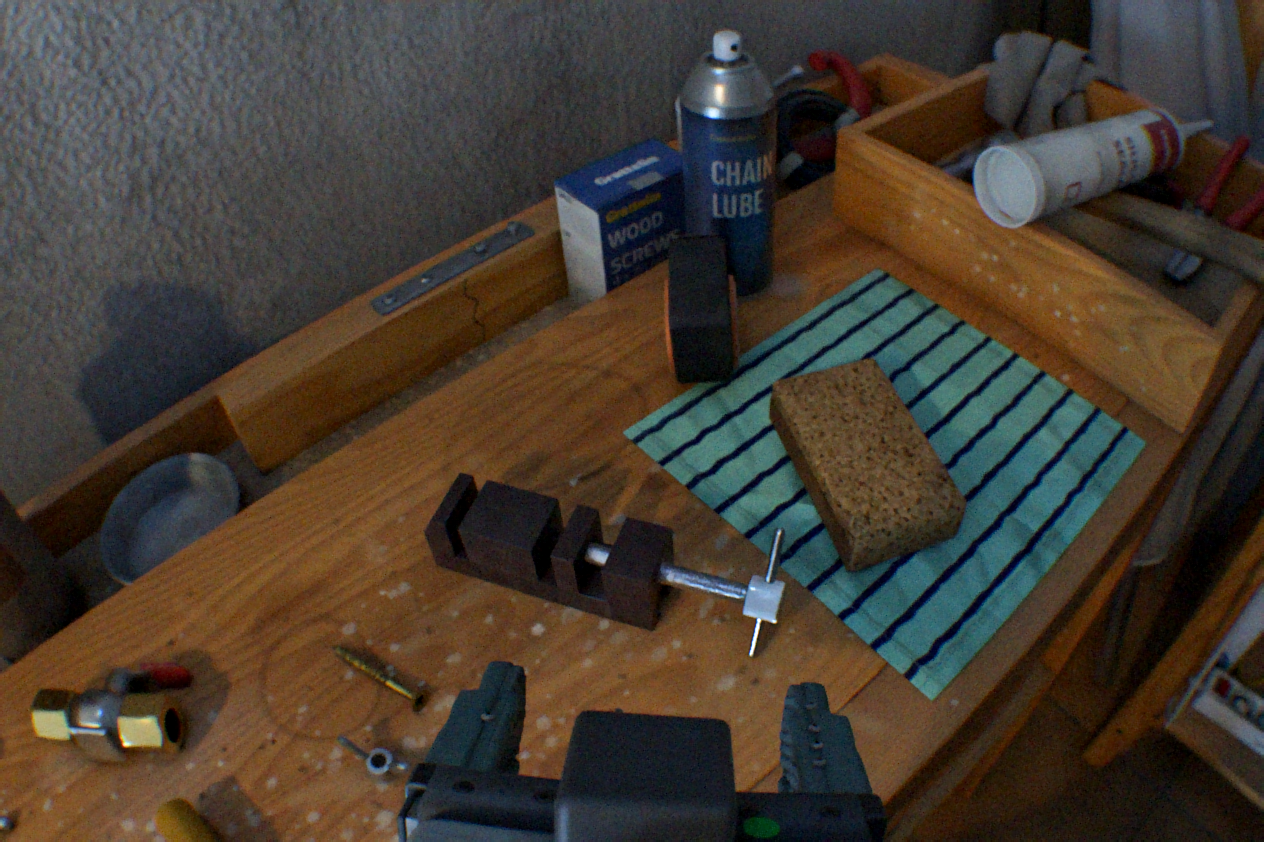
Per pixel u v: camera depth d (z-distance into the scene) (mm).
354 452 492
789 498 448
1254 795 849
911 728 356
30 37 362
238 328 578
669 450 476
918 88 796
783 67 795
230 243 539
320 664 398
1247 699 918
